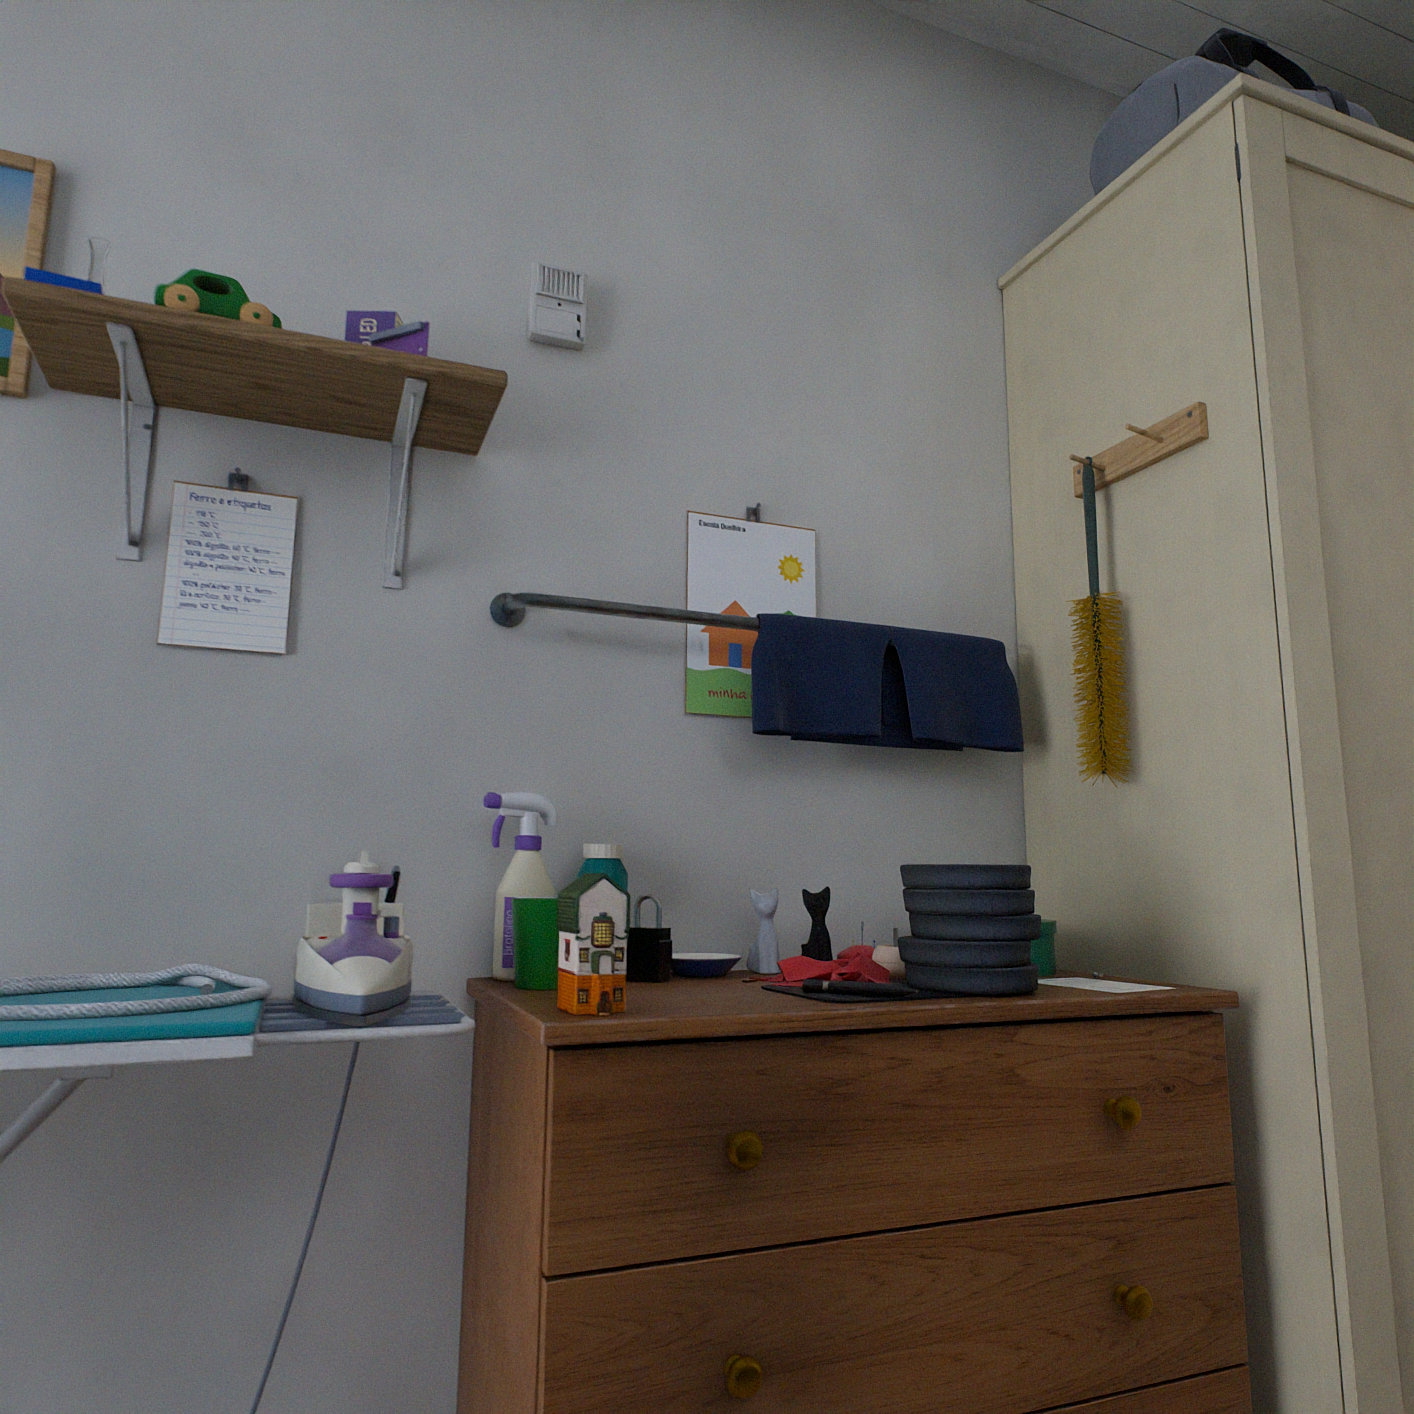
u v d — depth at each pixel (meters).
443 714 1.325
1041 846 1.602
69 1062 0.776
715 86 1.636
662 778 1.425
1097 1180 1.095
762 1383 0.926
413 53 1.448
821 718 1.443
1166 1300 1.105
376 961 0.954
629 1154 0.912
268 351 1.118
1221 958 1.278
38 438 1.197
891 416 1.669
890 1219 0.998
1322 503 1.289
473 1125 1.232
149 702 1.199
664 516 1.487
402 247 1.399
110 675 1.188
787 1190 0.962
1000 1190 1.048
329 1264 1.181
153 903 1.169
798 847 1.488
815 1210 0.970
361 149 1.398
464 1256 1.226
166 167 1.297
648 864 1.398
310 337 1.116
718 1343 0.917
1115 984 1.255
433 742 1.315
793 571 1.548
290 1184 1.179
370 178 1.397
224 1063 1.172
